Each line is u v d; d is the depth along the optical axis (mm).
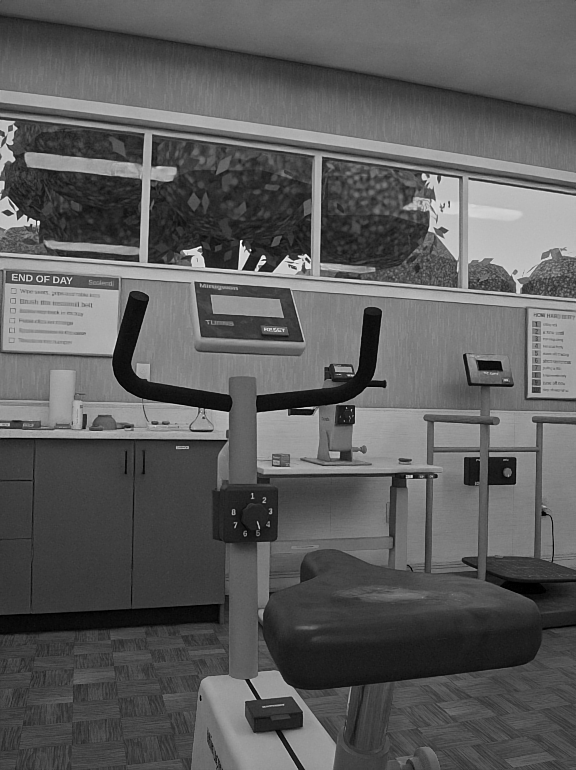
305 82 3877
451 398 4101
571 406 4359
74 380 3289
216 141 3796
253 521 1119
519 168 4282
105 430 3099
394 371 3994
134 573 3025
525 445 4239
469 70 3902
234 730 963
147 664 2632
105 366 3513
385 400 3972
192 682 2471
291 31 3539
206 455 3135
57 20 3449
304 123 3869
